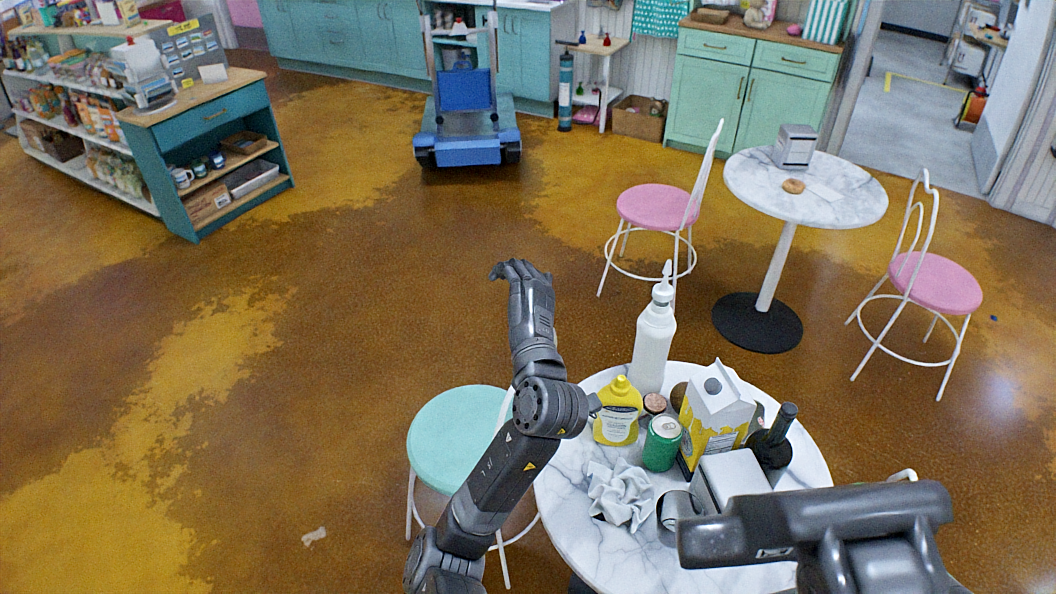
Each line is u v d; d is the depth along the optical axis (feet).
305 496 6.153
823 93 10.128
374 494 6.165
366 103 15.522
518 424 2.039
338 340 8.092
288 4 16.445
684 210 7.667
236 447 6.670
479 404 5.133
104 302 8.950
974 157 12.570
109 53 10.247
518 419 2.041
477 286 8.984
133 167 11.005
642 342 3.625
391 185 11.689
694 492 3.205
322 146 13.357
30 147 13.796
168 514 5.956
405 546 5.694
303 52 17.410
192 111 9.105
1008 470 6.018
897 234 9.913
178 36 9.341
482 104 11.277
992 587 4.983
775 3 10.586
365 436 6.774
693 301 8.564
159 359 7.868
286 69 18.575
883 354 7.584
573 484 3.512
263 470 6.417
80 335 8.317
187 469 6.422
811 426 6.699
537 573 5.452
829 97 10.642
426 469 4.617
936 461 6.204
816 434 6.604
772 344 7.711
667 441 3.302
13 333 8.399
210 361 7.818
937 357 7.497
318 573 5.472
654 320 3.483
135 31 8.811
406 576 2.378
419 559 2.321
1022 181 10.122
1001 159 10.467
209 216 10.358
